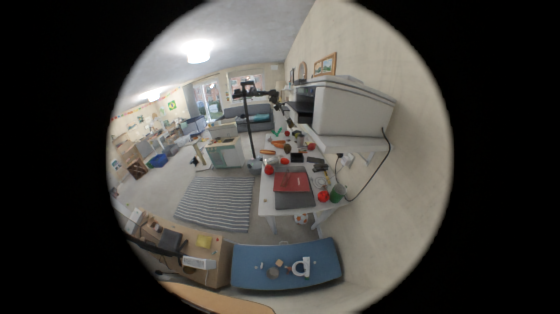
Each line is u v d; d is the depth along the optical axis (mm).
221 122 1513
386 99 190
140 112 1744
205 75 2468
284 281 359
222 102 3252
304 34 709
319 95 215
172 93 2481
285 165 764
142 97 1245
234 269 403
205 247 441
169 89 2206
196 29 391
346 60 354
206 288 237
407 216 150
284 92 3270
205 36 598
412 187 155
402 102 165
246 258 478
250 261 464
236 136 1706
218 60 1630
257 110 3260
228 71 2568
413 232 107
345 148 222
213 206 1164
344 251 446
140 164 1330
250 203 1245
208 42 769
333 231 638
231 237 873
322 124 239
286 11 420
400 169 209
